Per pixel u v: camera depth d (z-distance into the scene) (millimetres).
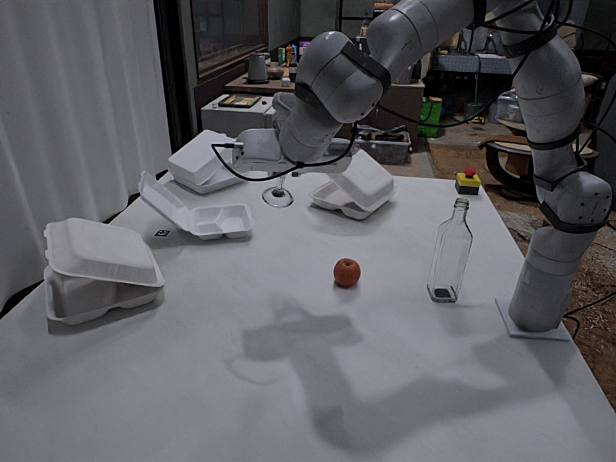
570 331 2179
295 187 1477
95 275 805
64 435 631
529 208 3575
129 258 867
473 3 486
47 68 936
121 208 1288
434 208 1354
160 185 1172
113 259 832
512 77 598
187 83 2604
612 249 2906
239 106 2827
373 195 1243
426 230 1224
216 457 608
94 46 1100
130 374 738
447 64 5531
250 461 604
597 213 711
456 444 633
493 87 6002
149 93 1441
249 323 861
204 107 2825
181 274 1006
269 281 989
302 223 1245
